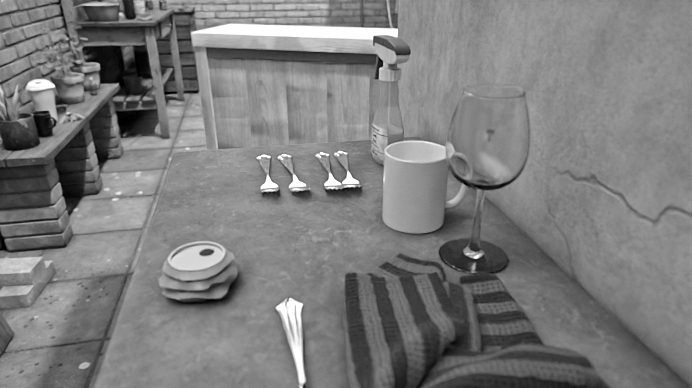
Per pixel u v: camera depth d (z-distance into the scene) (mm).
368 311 440
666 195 406
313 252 574
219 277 483
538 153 580
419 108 967
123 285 1984
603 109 469
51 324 1775
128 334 447
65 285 1991
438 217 614
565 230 541
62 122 2432
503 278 526
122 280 2021
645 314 439
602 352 426
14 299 1842
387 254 570
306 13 5463
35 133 2113
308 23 5511
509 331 438
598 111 476
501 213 665
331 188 728
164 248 582
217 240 599
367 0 5534
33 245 2218
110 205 2653
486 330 441
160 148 3483
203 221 644
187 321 463
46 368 1581
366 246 586
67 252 2219
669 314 413
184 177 778
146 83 3907
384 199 625
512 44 616
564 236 544
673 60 389
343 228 626
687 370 400
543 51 554
